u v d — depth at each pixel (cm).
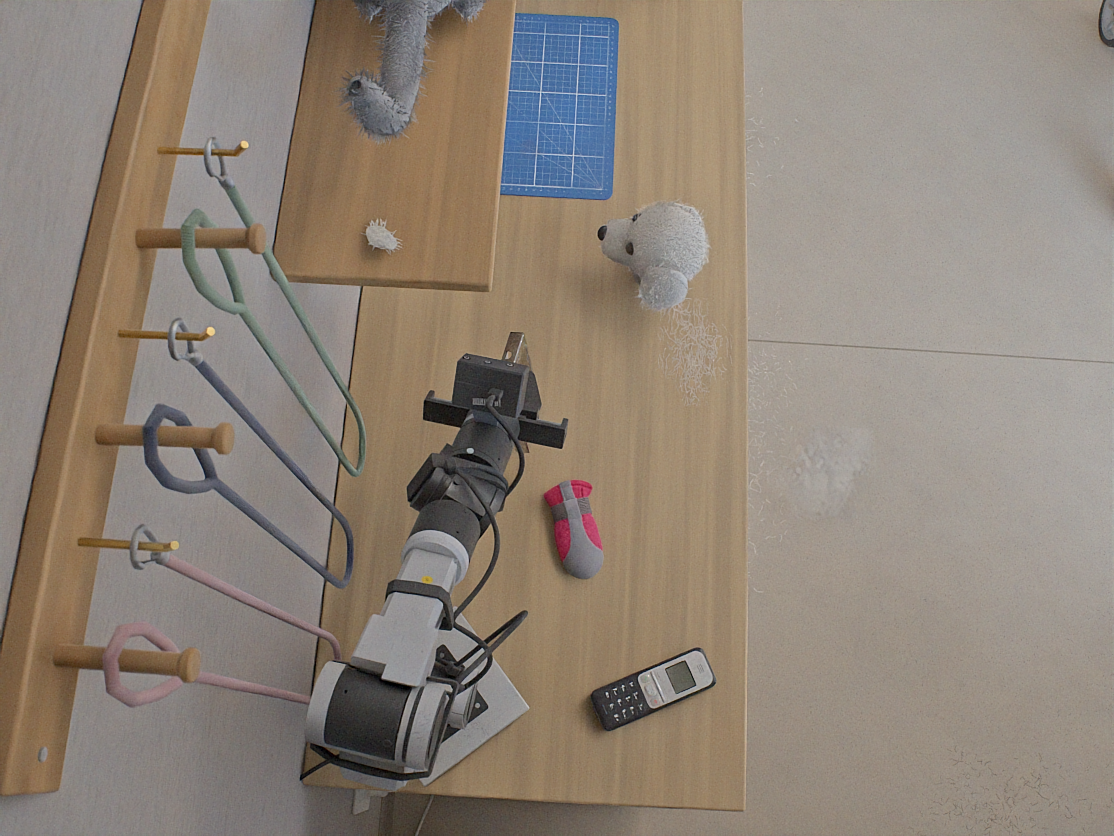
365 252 92.1
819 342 207.6
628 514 123.4
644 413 127.3
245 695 91.5
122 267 57.2
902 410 203.1
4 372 48.6
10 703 48.2
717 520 123.1
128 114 58.4
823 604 191.3
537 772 114.3
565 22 145.3
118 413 57.8
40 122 50.3
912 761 182.4
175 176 68.6
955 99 225.9
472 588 120.7
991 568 193.3
